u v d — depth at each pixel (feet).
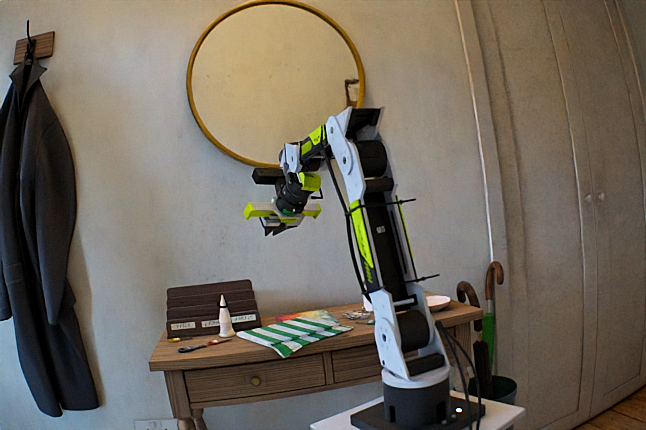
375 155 2.140
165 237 4.083
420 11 4.799
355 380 3.296
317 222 4.424
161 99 4.121
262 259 4.286
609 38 5.624
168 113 4.133
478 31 4.976
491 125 4.875
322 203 4.444
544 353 5.050
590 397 5.230
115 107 4.011
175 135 4.142
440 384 1.799
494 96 4.974
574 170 5.257
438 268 4.702
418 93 4.736
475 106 4.844
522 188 5.037
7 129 3.390
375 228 2.190
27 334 3.310
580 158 5.262
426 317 1.956
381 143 2.186
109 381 3.868
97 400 3.720
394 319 1.896
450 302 3.878
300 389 3.199
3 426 3.458
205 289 3.971
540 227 5.081
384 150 2.164
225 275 4.198
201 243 4.160
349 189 2.199
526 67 5.149
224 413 4.121
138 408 3.919
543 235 5.088
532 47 5.196
